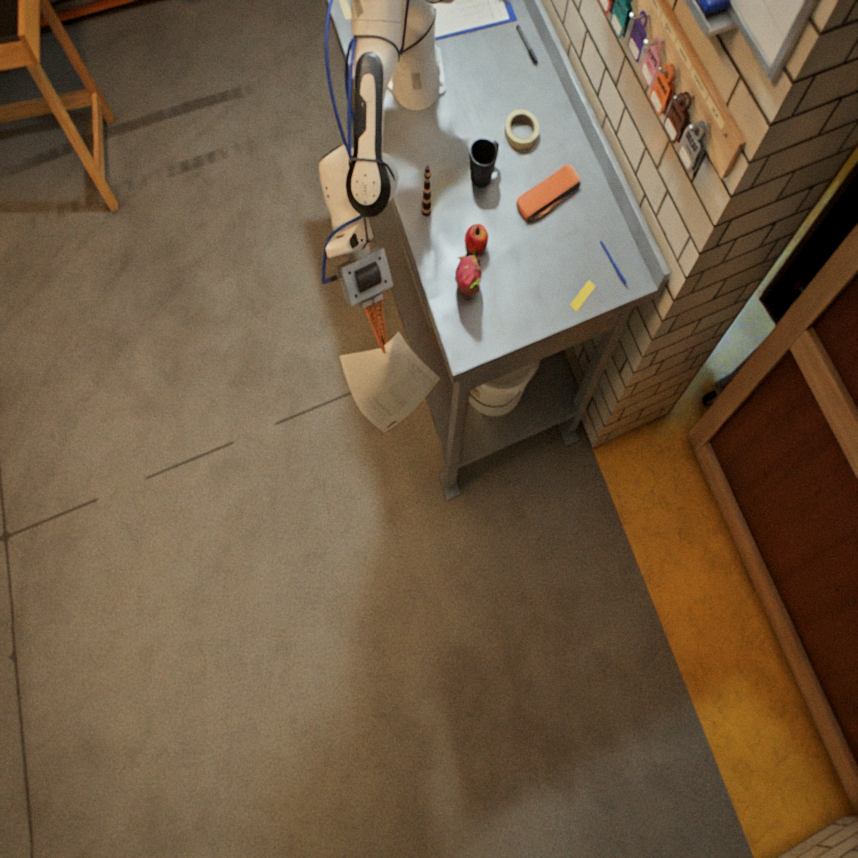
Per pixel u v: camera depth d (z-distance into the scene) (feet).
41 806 6.965
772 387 6.876
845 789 7.231
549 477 8.383
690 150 4.880
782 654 7.756
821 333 6.051
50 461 8.219
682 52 4.849
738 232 5.356
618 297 5.887
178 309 8.993
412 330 8.262
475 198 6.191
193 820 6.973
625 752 7.343
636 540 8.151
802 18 3.802
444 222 6.089
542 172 6.321
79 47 10.483
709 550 8.141
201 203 9.582
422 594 7.841
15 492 8.073
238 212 9.553
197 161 9.828
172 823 6.956
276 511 8.112
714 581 8.015
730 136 4.587
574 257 6.012
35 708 7.278
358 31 4.447
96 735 7.210
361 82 4.410
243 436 8.420
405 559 7.972
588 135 6.429
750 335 9.177
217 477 8.228
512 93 6.637
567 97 6.645
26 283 9.041
